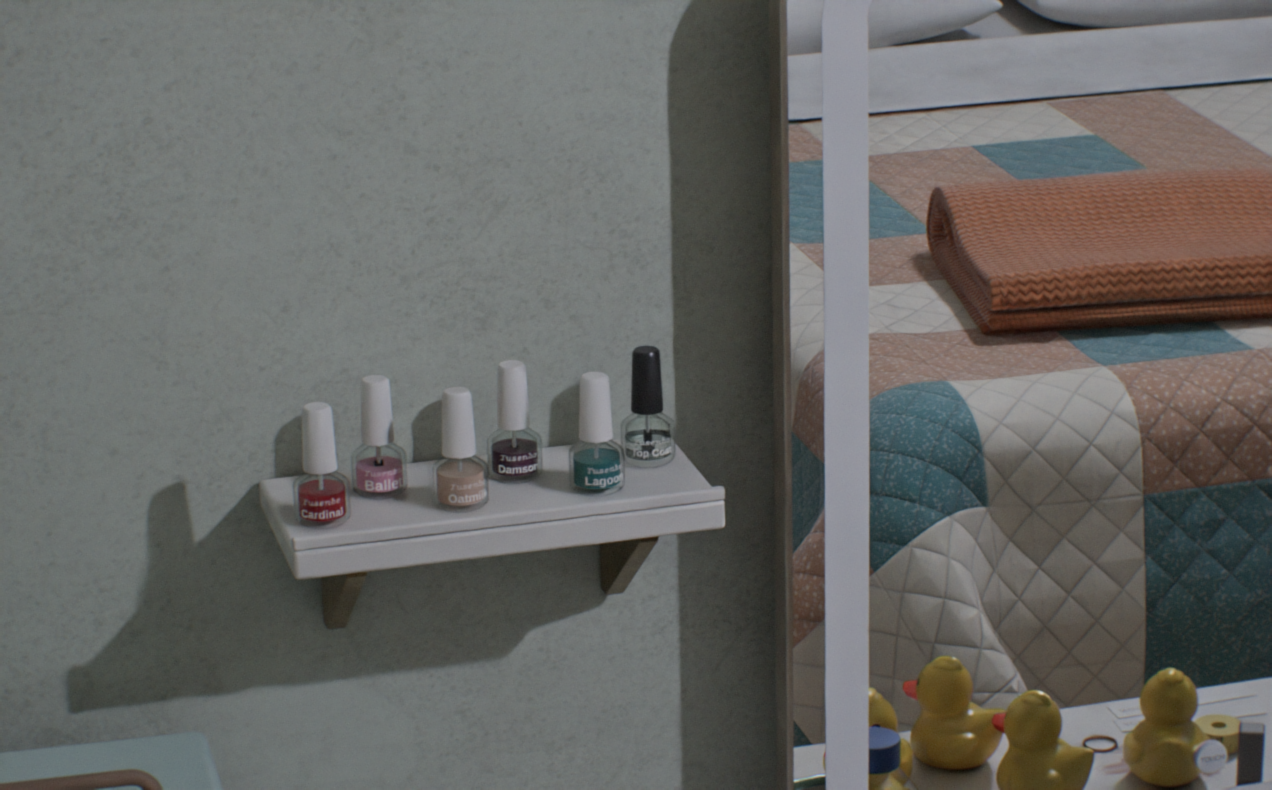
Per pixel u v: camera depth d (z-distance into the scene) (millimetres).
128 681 2095
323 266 2045
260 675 2116
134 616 2082
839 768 2168
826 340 2073
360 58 2010
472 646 2148
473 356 2087
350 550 1970
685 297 2112
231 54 1989
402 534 1975
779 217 2048
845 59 2019
